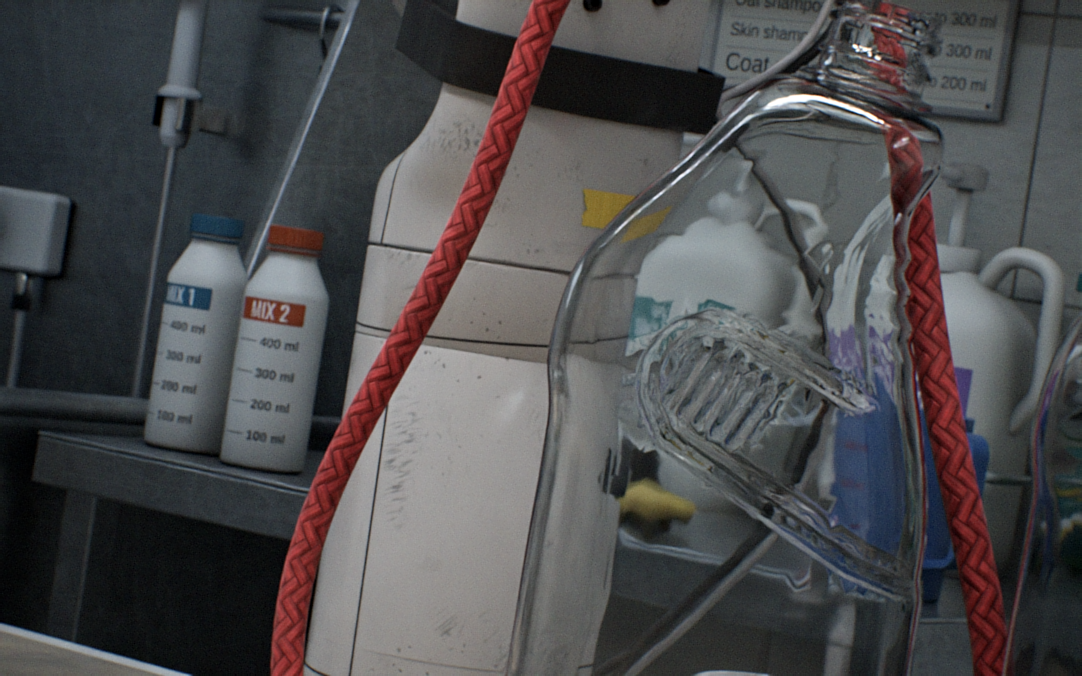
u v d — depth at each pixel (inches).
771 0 117.97
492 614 41.83
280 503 103.72
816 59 116.62
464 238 34.44
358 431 35.28
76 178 138.45
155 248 131.73
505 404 41.71
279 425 107.16
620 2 41.81
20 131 140.73
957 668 92.13
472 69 41.26
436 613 41.74
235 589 121.04
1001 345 106.39
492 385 41.67
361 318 42.92
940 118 114.02
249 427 107.17
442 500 41.72
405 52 43.02
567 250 41.83
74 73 138.99
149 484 107.23
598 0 41.52
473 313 41.66
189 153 134.58
